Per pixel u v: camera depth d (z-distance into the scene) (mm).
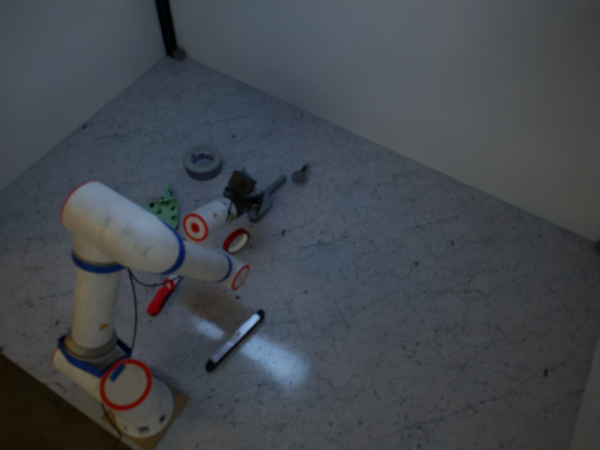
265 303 1532
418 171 1855
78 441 2015
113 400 1134
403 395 1394
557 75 1369
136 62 2021
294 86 1939
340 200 1765
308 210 1735
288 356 1442
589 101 1374
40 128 1750
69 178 1768
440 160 1814
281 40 1806
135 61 2013
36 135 1748
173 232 1016
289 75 1911
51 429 2035
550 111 1455
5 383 2129
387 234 1693
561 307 1567
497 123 1577
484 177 1762
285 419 1345
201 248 1130
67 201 988
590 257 1676
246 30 1861
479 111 1581
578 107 1402
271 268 1601
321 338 1477
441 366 1445
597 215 1626
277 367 1423
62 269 1567
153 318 1490
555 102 1427
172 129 1921
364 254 1645
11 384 2128
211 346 1449
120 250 952
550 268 1645
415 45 1533
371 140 1927
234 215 1398
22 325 1461
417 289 1581
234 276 1321
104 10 1760
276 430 1329
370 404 1377
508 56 1403
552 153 1550
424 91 1636
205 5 1881
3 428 2030
